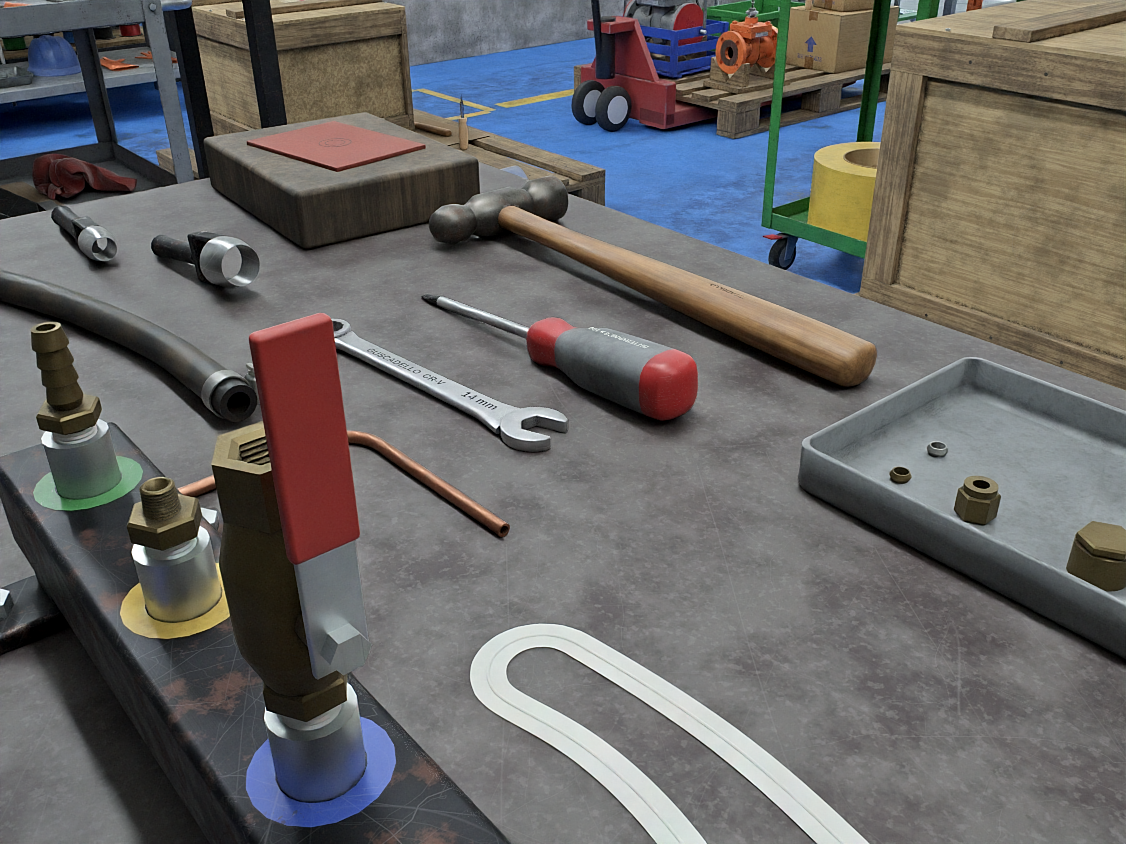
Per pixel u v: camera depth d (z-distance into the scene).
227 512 0.198
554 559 0.403
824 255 3.071
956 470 0.448
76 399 0.331
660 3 4.522
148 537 0.275
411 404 0.512
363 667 0.352
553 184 0.730
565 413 0.503
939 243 2.026
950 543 0.389
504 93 4.981
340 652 0.198
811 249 3.116
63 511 0.335
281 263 0.681
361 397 0.519
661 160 3.959
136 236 0.729
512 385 0.529
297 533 0.185
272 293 0.637
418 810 0.231
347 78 3.262
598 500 0.438
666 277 0.596
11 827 0.297
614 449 0.474
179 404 0.515
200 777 0.244
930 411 0.492
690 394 0.485
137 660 0.274
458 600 0.382
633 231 0.728
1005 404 0.495
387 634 0.366
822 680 0.345
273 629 0.206
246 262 0.637
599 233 0.725
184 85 2.923
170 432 0.491
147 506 0.275
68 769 0.315
